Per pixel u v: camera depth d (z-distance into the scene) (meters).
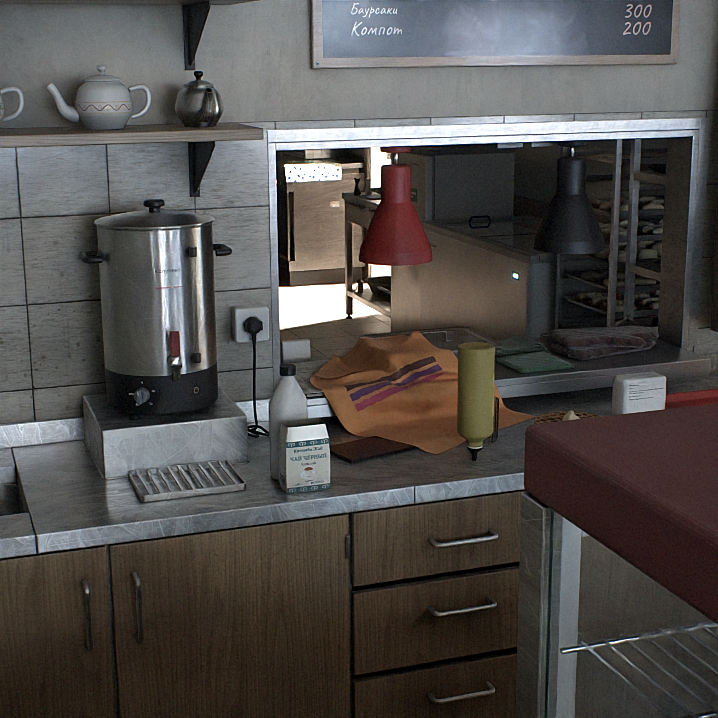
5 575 2.393
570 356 3.355
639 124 3.309
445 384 3.130
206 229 2.717
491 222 6.823
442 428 3.040
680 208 3.455
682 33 3.294
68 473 2.743
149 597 2.501
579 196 3.320
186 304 2.698
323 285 9.756
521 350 3.457
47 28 2.769
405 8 3.009
